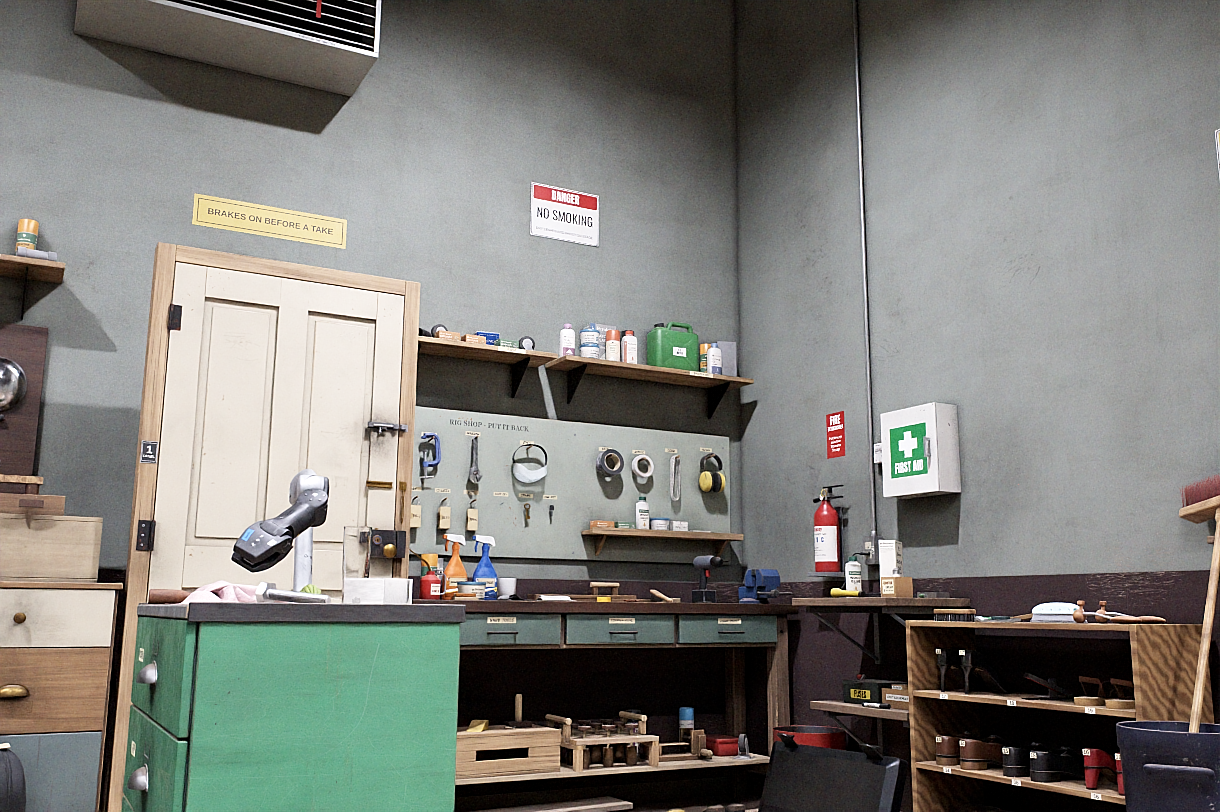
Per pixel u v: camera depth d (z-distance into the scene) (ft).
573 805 14.425
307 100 15.488
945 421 13.844
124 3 13.406
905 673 14.312
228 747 5.452
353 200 15.578
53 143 13.799
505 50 17.168
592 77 17.873
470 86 16.770
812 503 16.334
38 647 11.410
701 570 16.495
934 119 14.839
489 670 15.411
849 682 14.019
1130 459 11.725
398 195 15.918
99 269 13.822
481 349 15.413
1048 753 11.120
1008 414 13.238
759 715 16.951
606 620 14.690
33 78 13.809
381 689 5.858
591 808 14.237
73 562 12.004
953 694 12.101
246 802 5.451
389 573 13.303
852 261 16.058
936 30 14.970
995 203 13.740
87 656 11.560
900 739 14.277
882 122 15.768
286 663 5.647
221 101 14.901
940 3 14.951
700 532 16.972
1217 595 10.727
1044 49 13.288
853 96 16.400
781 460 17.099
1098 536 11.980
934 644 12.904
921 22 15.248
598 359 16.242
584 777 15.838
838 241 16.384
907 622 12.805
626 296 17.514
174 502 12.245
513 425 16.141
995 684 12.232
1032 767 11.146
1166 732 8.983
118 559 13.398
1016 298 13.301
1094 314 12.299
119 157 14.152
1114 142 12.283
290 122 15.318
